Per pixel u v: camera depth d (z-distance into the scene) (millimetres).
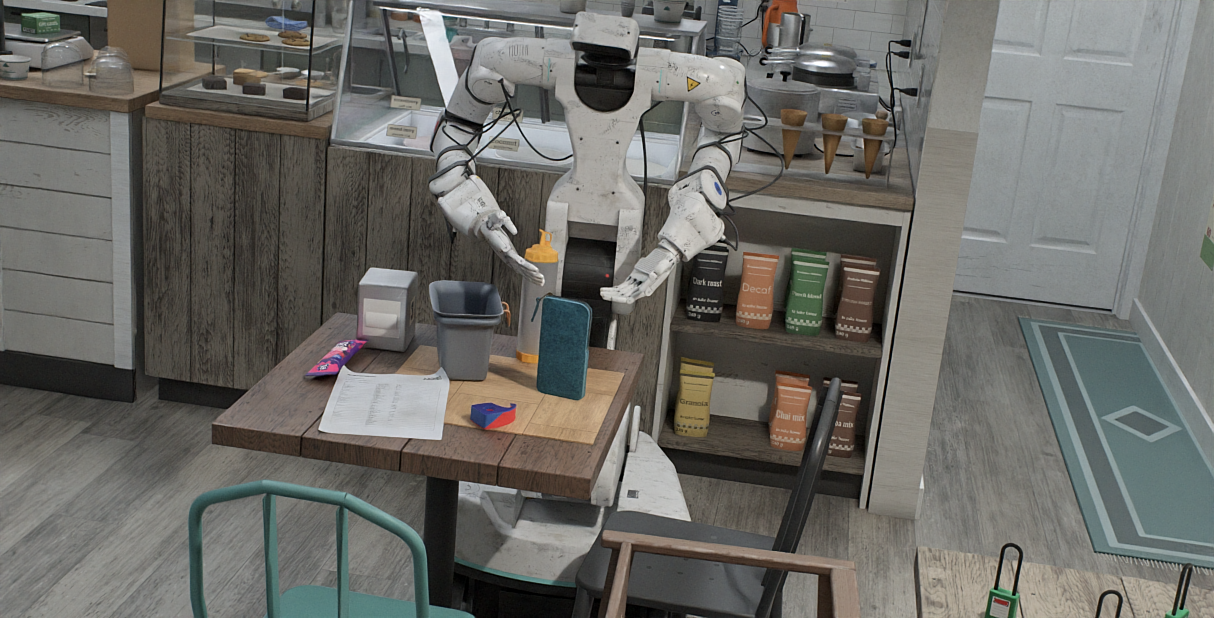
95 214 4423
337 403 2726
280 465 4252
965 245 6474
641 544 2376
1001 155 6342
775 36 6036
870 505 4285
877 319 4420
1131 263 6291
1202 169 5549
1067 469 4722
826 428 2641
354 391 2789
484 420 2660
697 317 4291
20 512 3847
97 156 4367
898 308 4226
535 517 3386
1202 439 4999
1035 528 4296
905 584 3898
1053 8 6135
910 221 4214
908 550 4088
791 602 3751
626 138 3087
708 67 3034
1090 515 4400
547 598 3329
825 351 4473
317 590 2678
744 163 4238
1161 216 6097
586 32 2989
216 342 4465
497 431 2670
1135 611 2234
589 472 2537
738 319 4279
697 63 3033
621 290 3012
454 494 2914
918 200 4009
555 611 3337
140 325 4560
